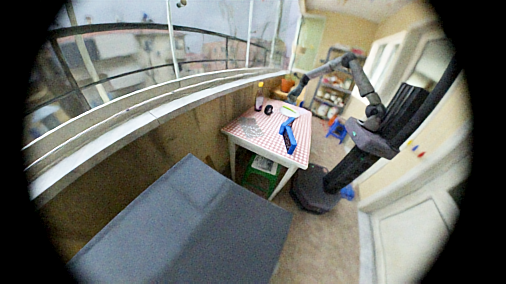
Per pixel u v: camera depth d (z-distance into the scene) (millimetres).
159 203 188
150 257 106
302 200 827
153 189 209
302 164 484
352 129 480
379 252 418
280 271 514
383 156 359
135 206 167
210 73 527
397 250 303
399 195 506
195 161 295
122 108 241
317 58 2090
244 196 232
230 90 575
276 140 609
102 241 90
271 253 143
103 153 165
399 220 422
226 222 184
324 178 914
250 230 176
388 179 630
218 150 765
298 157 517
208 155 647
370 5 718
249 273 116
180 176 251
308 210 817
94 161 146
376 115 375
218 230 170
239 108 808
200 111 481
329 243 639
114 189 215
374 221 648
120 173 231
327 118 2449
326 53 1919
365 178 938
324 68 582
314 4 1309
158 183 224
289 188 1103
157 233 142
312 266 517
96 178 165
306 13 1605
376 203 683
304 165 479
